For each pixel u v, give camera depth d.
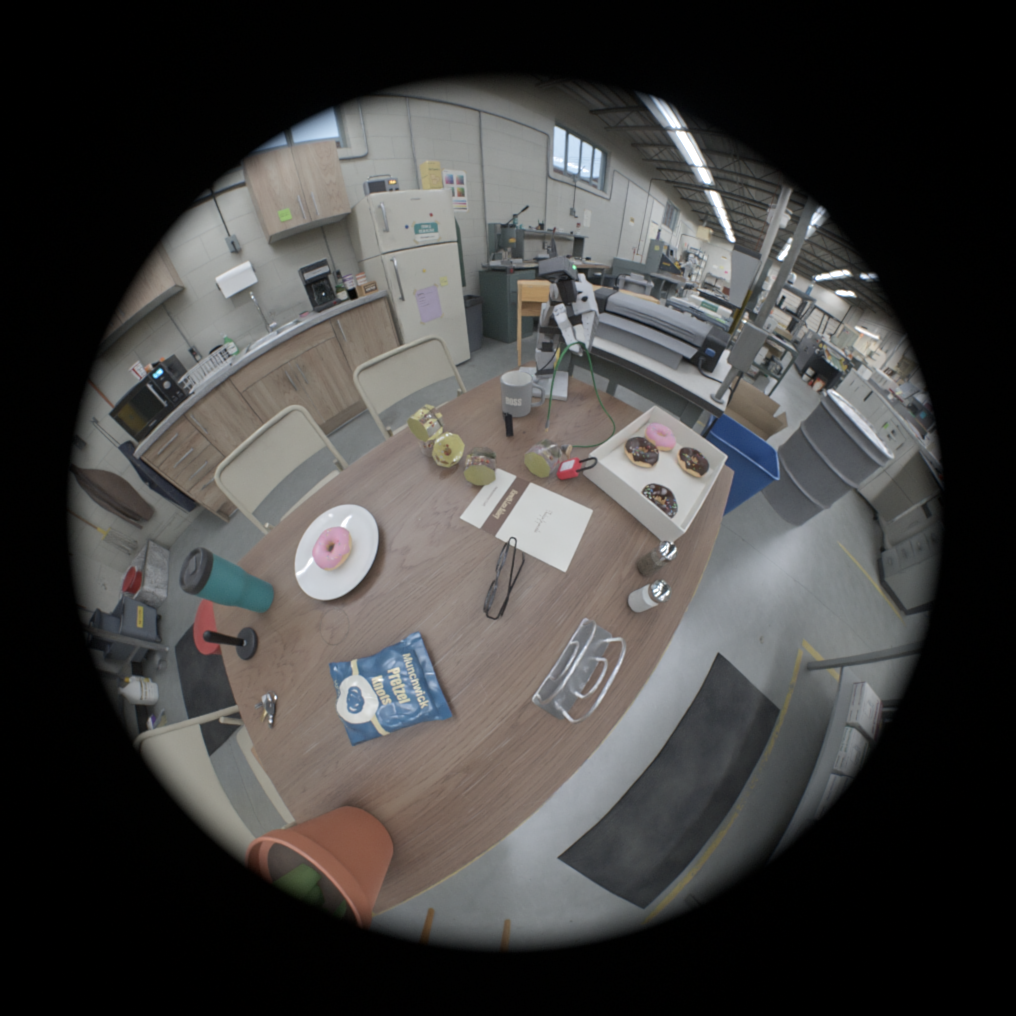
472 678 0.310
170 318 0.542
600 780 0.637
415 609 0.364
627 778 0.627
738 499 0.879
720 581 1.053
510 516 0.451
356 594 0.375
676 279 2.559
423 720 0.258
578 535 0.427
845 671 0.480
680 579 0.374
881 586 0.784
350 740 0.237
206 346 0.865
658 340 0.548
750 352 0.339
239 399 1.020
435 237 1.186
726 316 1.406
